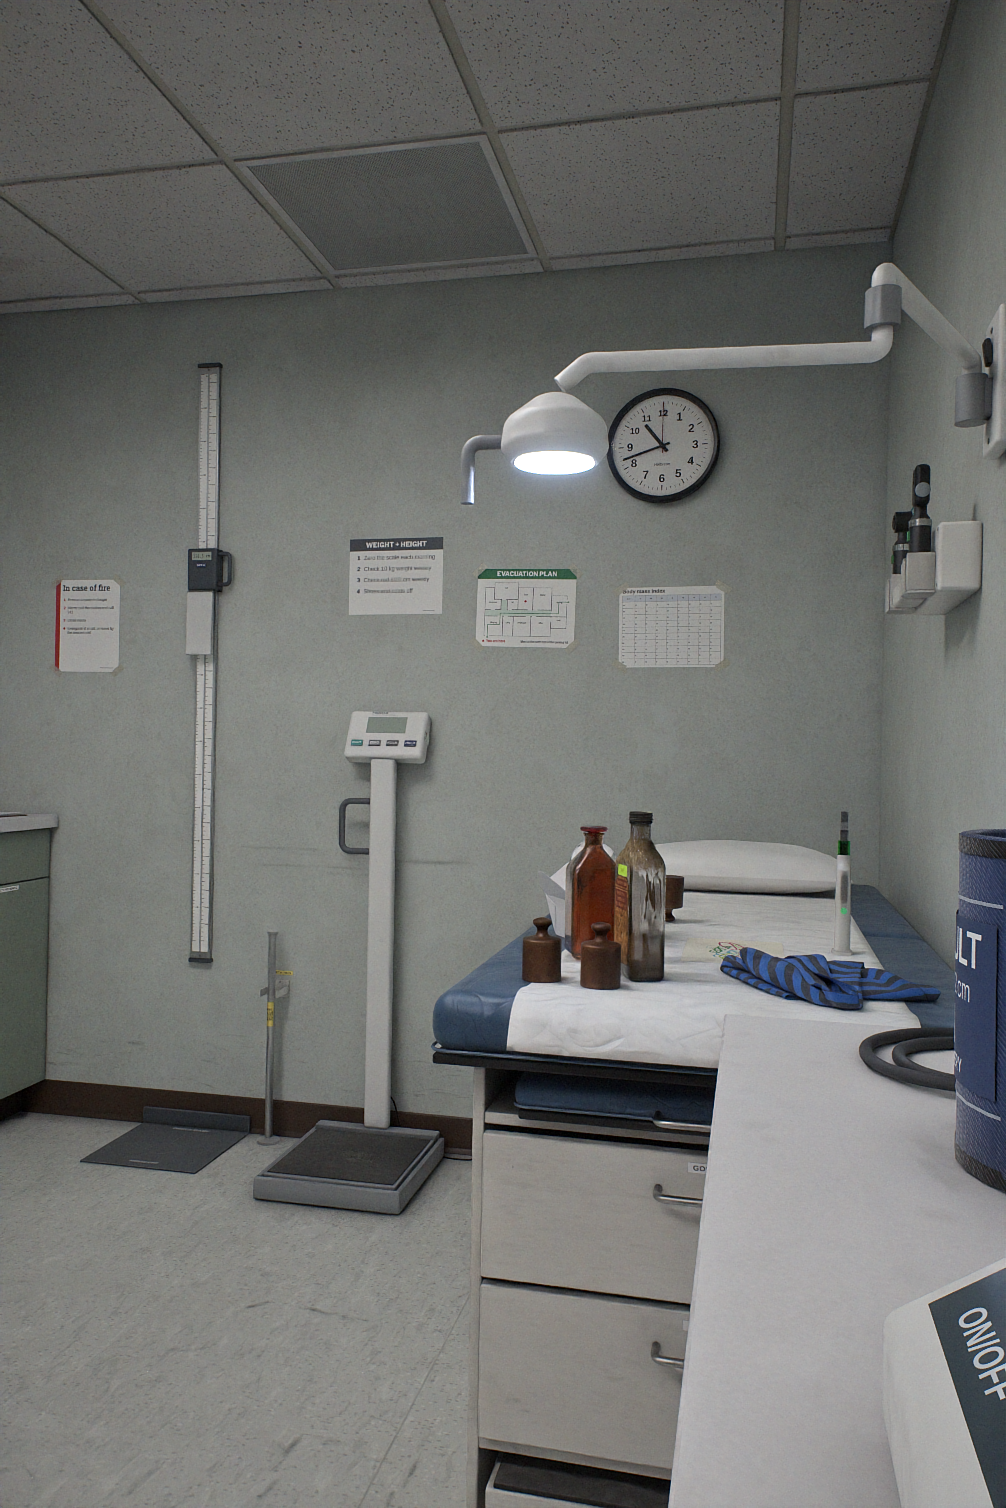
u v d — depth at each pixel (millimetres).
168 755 3314
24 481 3425
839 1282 364
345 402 3187
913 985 1371
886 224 2752
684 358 1232
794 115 2296
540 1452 1407
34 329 3416
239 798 3261
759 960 1436
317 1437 1824
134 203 2714
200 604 3228
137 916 3336
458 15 2006
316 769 3207
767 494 2919
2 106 2326
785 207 2688
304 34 2068
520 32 2049
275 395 3236
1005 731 1439
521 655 3069
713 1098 1330
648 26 2028
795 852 2430
